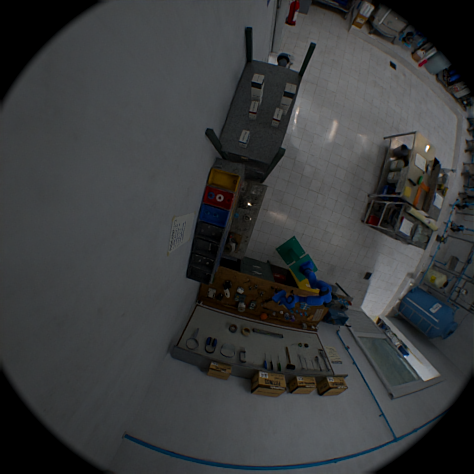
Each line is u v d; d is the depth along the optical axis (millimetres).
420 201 1501
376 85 1651
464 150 1439
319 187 2360
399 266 2574
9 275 96
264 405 907
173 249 779
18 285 110
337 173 2259
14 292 103
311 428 710
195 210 957
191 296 1674
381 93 1684
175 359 1136
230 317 1900
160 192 500
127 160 300
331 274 2762
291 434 669
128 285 448
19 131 72
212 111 635
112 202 300
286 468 401
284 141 2214
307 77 1828
